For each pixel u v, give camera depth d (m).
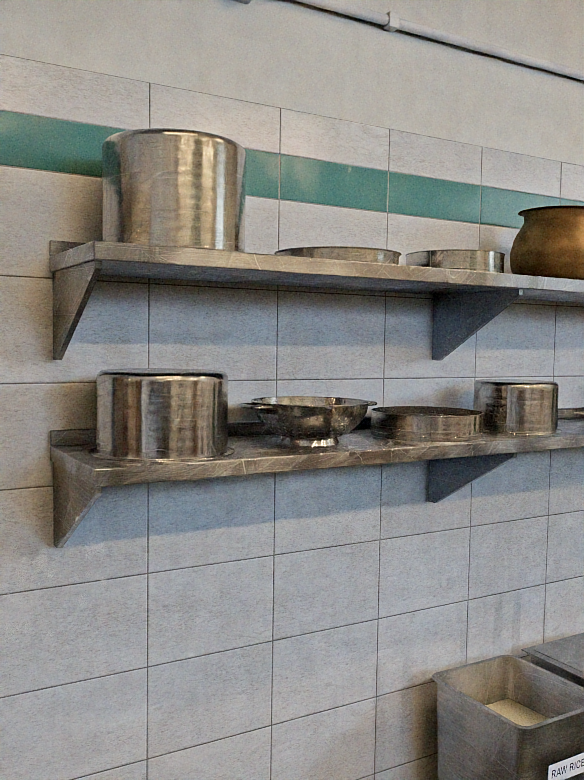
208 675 1.692
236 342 1.675
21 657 1.485
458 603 2.057
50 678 1.516
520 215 1.976
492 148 2.018
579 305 2.224
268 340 1.715
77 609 1.535
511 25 2.029
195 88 1.596
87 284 1.256
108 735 1.584
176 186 1.285
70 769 1.548
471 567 2.073
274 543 1.756
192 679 1.673
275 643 1.774
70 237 1.482
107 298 1.526
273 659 1.774
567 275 1.837
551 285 1.721
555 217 1.850
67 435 1.484
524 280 1.678
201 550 1.664
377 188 1.839
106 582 1.561
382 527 1.911
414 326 1.922
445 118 1.936
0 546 1.452
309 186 1.743
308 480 1.792
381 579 1.920
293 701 1.810
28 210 1.440
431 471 1.956
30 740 1.504
